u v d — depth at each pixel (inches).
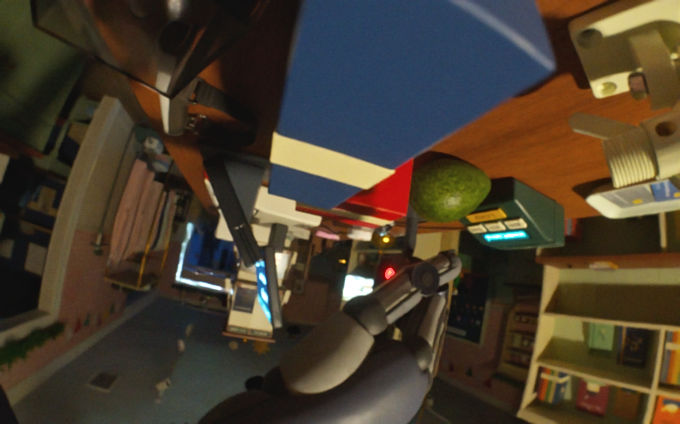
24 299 76.85
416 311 4.97
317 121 2.54
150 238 116.65
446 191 9.37
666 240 27.36
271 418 3.00
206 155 15.29
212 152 14.59
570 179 9.55
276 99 9.21
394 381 3.57
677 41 2.41
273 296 21.25
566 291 49.21
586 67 4.14
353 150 3.02
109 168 89.34
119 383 73.11
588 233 47.52
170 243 231.02
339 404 3.24
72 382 59.72
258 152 14.68
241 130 12.22
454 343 164.54
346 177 3.92
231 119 11.25
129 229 95.64
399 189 7.98
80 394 56.59
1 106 23.72
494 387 125.04
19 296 75.83
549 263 47.40
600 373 34.01
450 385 148.43
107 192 92.40
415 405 3.87
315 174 4.08
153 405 69.80
